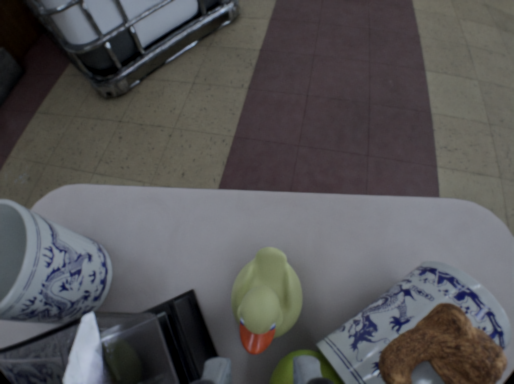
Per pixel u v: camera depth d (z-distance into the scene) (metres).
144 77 1.469
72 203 0.331
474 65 1.382
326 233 0.294
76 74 1.556
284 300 0.231
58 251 0.213
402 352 0.146
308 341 0.249
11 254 0.248
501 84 1.314
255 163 1.192
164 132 1.302
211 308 0.268
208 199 0.321
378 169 1.139
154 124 1.328
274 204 0.313
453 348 0.137
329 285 0.271
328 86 1.361
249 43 1.547
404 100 1.294
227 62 1.487
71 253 0.229
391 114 1.261
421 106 1.272
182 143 1.266
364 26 1.562
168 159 1.232
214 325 0.261
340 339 0.190
